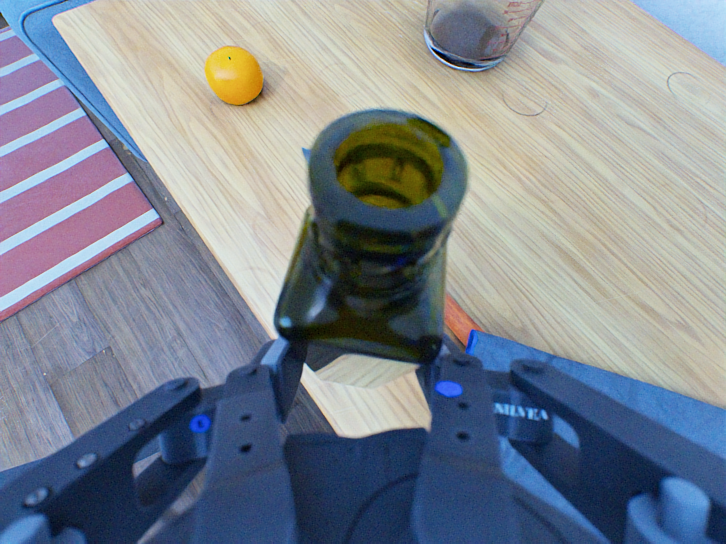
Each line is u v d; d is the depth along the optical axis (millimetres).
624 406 66
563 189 356
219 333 990
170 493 74
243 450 54
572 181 361
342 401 269
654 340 304
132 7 410
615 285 321
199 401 85
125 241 1059
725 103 418
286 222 322
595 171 367
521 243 330
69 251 1037
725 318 316
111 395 914
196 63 385
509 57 422
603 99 407
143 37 394
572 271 323
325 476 53
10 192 1098
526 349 265
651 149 384
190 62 385
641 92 415
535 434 81
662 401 276
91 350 951
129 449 64
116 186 1125
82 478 55
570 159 371
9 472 319
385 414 268
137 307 1001
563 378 78
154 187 1145
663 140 390
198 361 959
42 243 1044
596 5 470
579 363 281
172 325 989
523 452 82
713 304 320
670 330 308
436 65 409
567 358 293
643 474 54
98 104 799
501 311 304
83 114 1219
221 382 943
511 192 350
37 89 1246
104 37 390
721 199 365
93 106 800
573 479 70
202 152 343
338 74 393
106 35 391
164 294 1020
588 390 73
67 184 1121
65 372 927
